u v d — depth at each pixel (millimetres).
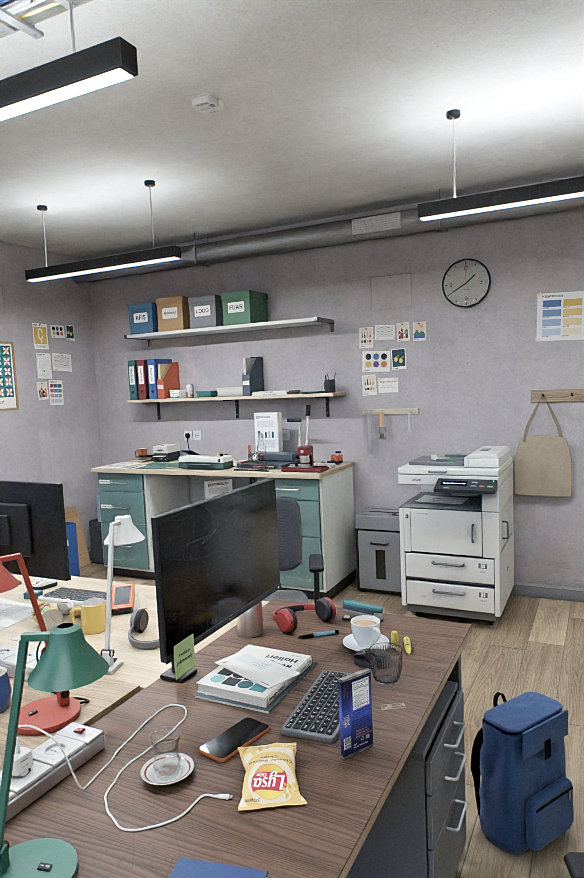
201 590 1483
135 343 5542
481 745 2149
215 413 5248
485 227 4157
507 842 1987
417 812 1586
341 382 4722
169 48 2221
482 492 3519
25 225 4464
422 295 4387
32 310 5147
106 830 1114
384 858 1641
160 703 1555
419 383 4461
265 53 2284
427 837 1587
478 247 4190
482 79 2561
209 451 5315
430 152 3371
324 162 3451
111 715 1508
